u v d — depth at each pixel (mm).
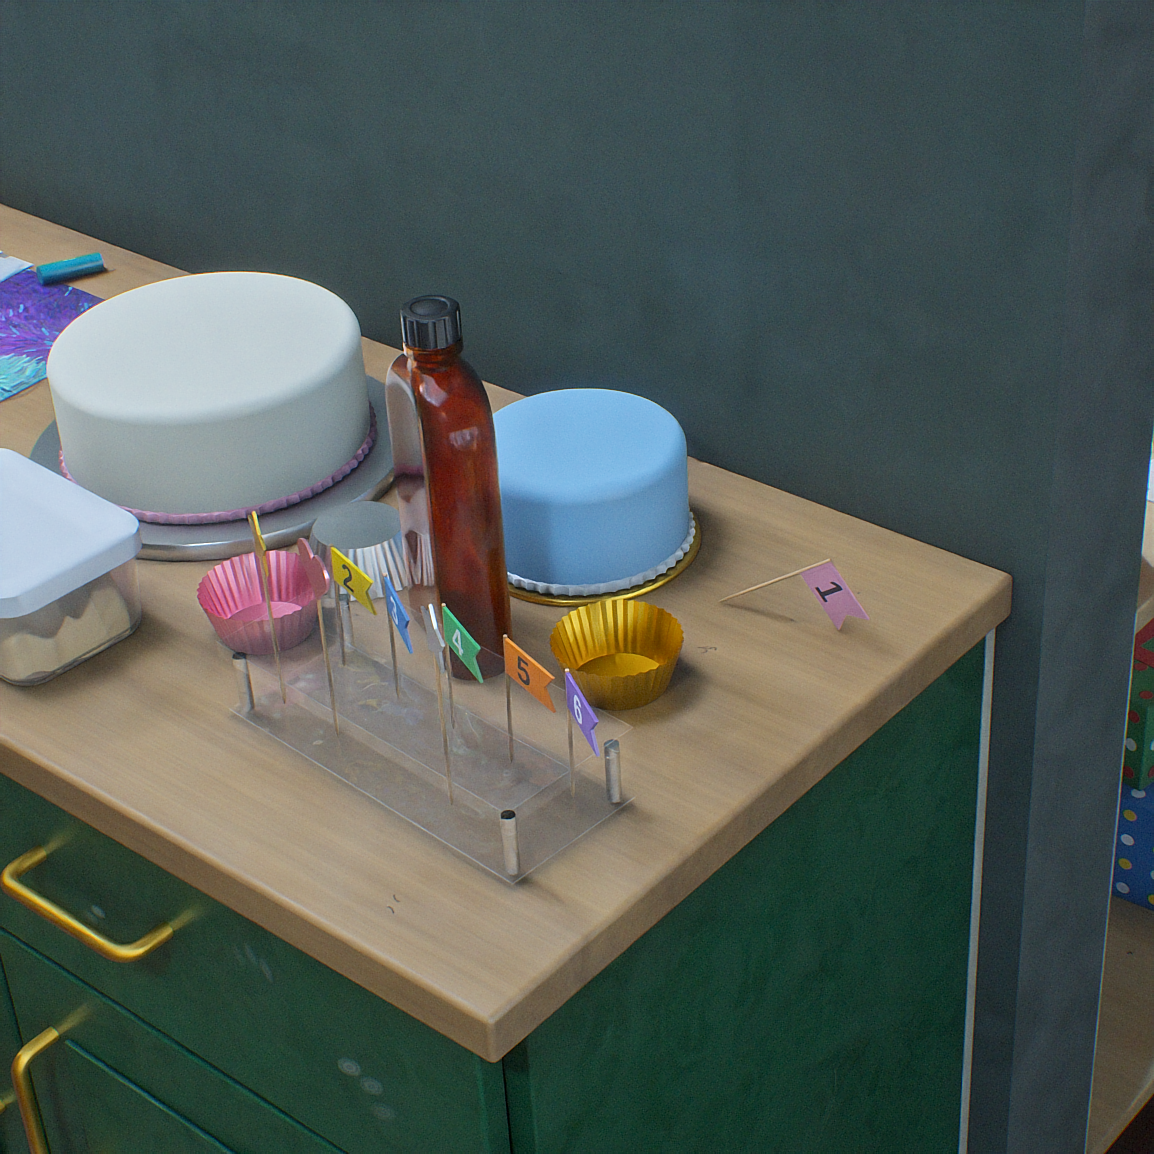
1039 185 1219
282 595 1371
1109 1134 1828
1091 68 1180
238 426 1400
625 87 1382
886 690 1273
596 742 1125
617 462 1341
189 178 1712
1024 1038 1554
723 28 1312
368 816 1200
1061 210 1217
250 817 1205
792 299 1371
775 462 1442
